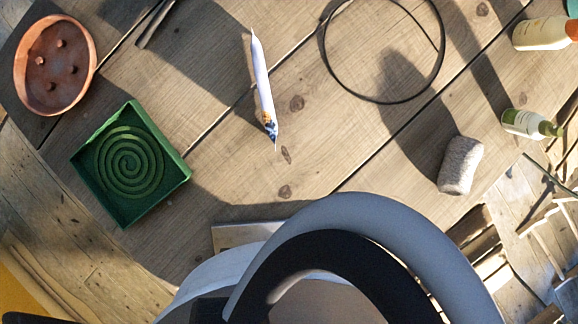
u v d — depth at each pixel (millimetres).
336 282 77
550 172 1405
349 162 570
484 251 950
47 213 1328
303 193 577
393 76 544
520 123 507
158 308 1443
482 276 969
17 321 56
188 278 120
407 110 556
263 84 485
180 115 541
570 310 1615
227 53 524
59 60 502
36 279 1373
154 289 1421
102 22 500
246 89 538
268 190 573
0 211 1313
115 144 540
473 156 521
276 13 515
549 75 553
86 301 1425
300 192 576
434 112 559
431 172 580
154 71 523
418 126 563
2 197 1300
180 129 545
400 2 518
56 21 479
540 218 1369
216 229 568
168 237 582
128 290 1418
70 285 1405
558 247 1500
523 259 1495
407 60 539
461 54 540
